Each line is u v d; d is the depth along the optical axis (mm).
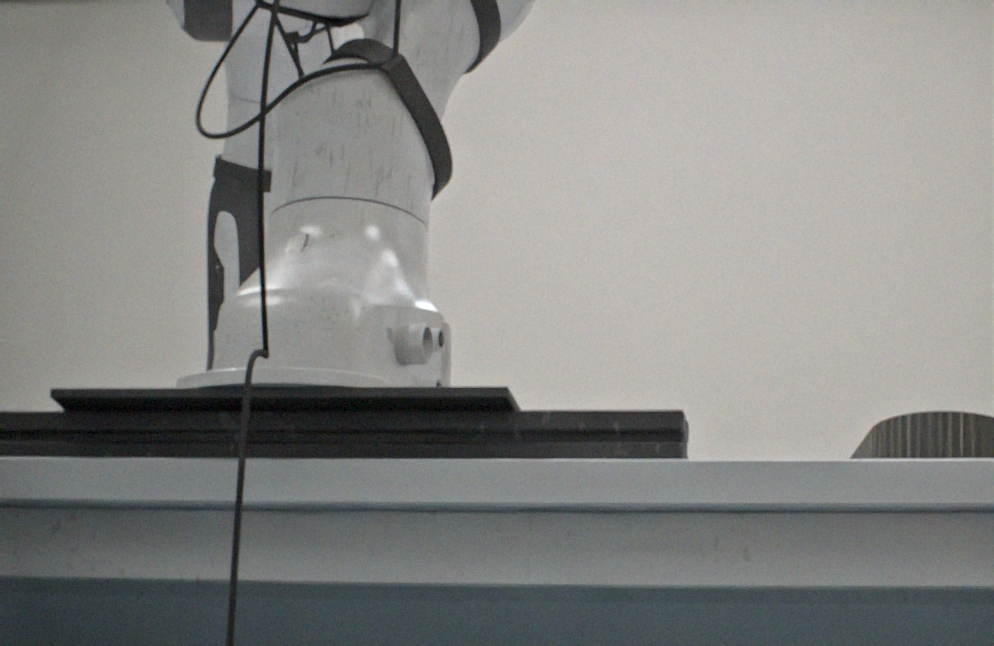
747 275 2834
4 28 3033
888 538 1417
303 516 1461
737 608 1676
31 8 3036
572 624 1743
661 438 1456
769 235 2844
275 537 1460
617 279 2851
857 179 2849
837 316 2809
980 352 2779
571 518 1442
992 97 2856
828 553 1419
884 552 1416
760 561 1423
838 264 2825
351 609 1724
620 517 1439
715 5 2927
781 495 1421
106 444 1490
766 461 1427
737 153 2874
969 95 2860
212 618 1773
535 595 1456
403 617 1742
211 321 2148
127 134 2973
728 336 2818
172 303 2908
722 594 1437
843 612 1678
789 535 1425
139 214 2943
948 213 2826
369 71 1616
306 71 2078
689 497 1427
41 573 1471
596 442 1456
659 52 2919
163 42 3000
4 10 3040
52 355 2909
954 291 2801
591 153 2895
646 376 2816
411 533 1451
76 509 1479
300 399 1463
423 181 1631
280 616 1756
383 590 1459
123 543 1470
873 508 1418
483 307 2861
